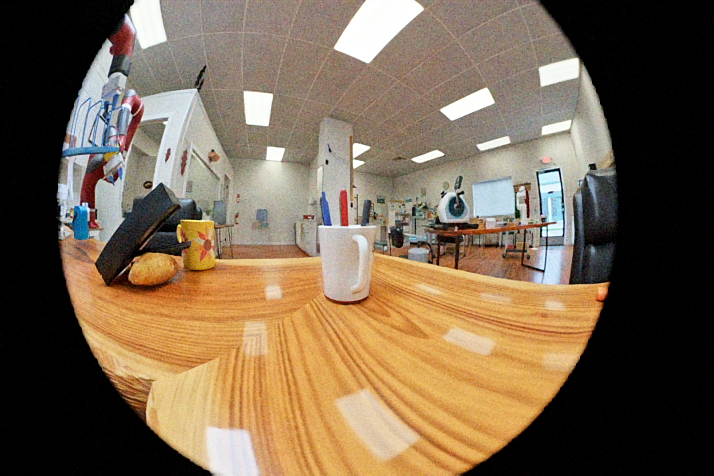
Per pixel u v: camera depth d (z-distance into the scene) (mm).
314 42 1472
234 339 102
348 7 952
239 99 2389
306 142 4562
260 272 313
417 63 1668
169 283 154
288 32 1259
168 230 518
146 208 120
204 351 72
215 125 3029
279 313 167
